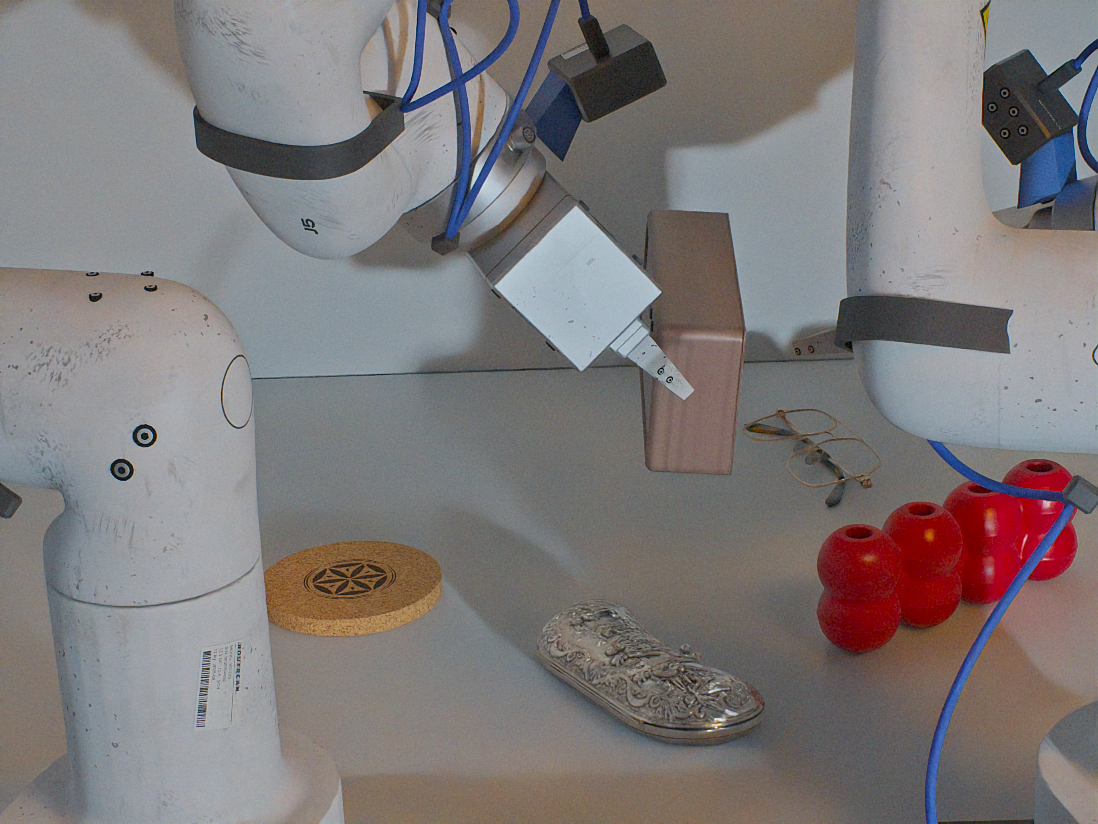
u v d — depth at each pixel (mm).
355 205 1048
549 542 1396
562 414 1580
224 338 870
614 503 1443
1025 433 868
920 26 869
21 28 1584
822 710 1197
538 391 1621
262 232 1630
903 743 1164
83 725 907
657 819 1110
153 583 874
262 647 917
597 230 1086
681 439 1180
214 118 1027
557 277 1089
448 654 1272
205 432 863
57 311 863
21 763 1186
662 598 1322
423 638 1290
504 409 1593
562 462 1505
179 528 869
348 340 1656
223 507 880
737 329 1156
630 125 1596
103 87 1597
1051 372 850
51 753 1193
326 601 1314
